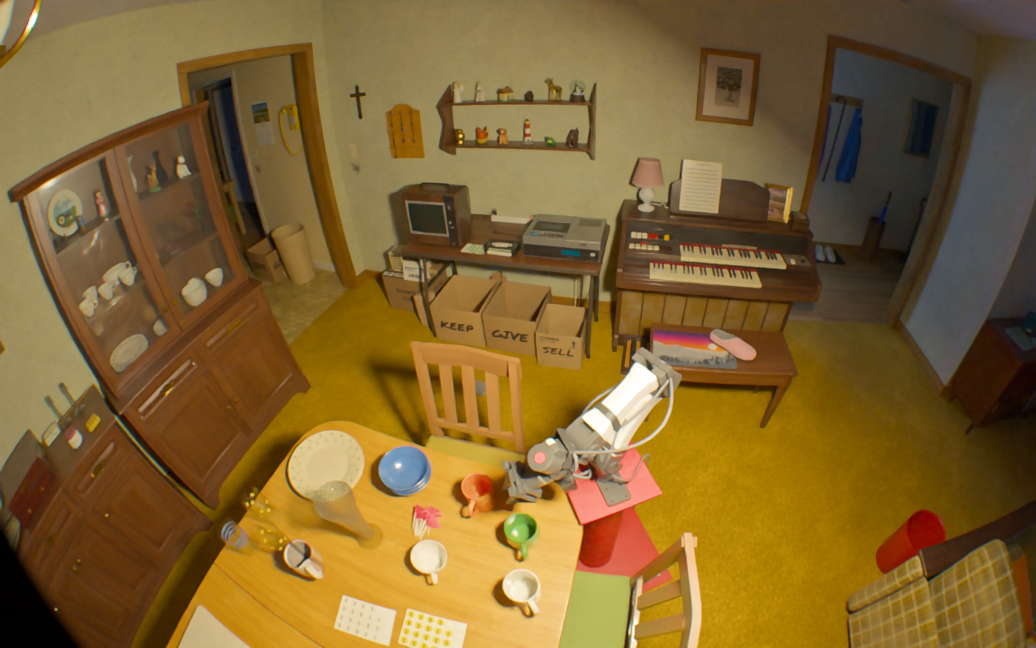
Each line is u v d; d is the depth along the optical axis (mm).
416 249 2193
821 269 3404
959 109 1704
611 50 2071
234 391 1412
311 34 2144
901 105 2923
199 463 1080
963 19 1313
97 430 545
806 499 1419
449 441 1347
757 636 864
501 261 2086
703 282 1942
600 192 2483
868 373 2125
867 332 2510
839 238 3700
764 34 1858
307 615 470
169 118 1016
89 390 664
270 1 1690
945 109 2781
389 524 773
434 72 2294
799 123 2041
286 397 1789
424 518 793
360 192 2824
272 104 2596
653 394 851
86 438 479
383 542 721
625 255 2084
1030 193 1162
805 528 1279
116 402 719
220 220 1426
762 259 2001
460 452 1305
